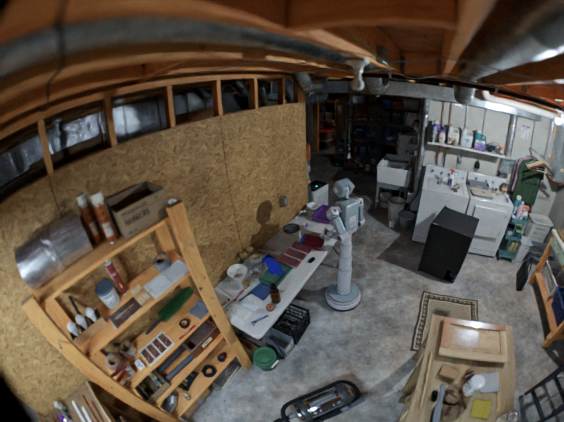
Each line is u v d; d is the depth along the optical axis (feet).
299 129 8.327
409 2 1.105
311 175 19.859
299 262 6.690
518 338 5.524
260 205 7.102
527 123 8.768
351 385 4.793
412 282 8.965
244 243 6.659
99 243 2.354
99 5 0.375
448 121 10.727
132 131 8.627
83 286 2.307
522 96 4.020
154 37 1.101
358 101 18.216
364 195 16.434
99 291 2.378
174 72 2.962
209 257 5.412
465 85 4.615
